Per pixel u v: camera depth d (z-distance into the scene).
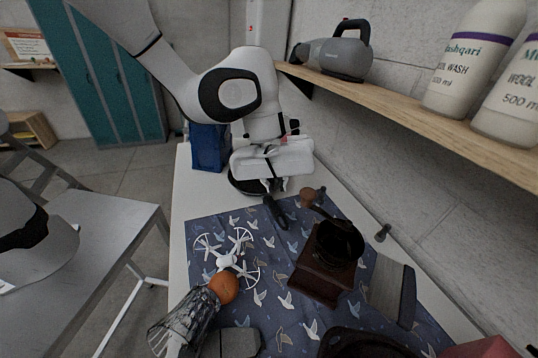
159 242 1.299
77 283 0.342
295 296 0.368
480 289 0.331
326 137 0.779
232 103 0.277
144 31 0.247
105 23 0.198
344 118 0.660
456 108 0.264
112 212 0.505
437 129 0.223
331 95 0.704
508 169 0.164
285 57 1.001
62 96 1.974
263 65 0.311
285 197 0.622
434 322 0.342
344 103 0.646
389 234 0.540
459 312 0.361
